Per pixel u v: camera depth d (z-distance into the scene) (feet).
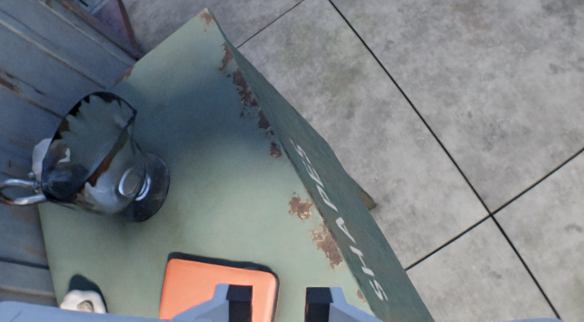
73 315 0.409
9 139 2.223
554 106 4.450
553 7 4.778
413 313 2.239
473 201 4.501
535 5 4.876
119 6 7.244
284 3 6.371
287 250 1.512
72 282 1.853
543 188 4.251
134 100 2.047
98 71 3.705
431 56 5.206
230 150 1.735
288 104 2.816
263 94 2.194
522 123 4.540
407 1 5.579
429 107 5.018
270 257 1.528
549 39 4.688
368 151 5.140
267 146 1.677
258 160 1.671
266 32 6.314
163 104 1.960
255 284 1.455
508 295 4.068
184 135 1.852
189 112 1.882
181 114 1.897
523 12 4.912
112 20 7.166
